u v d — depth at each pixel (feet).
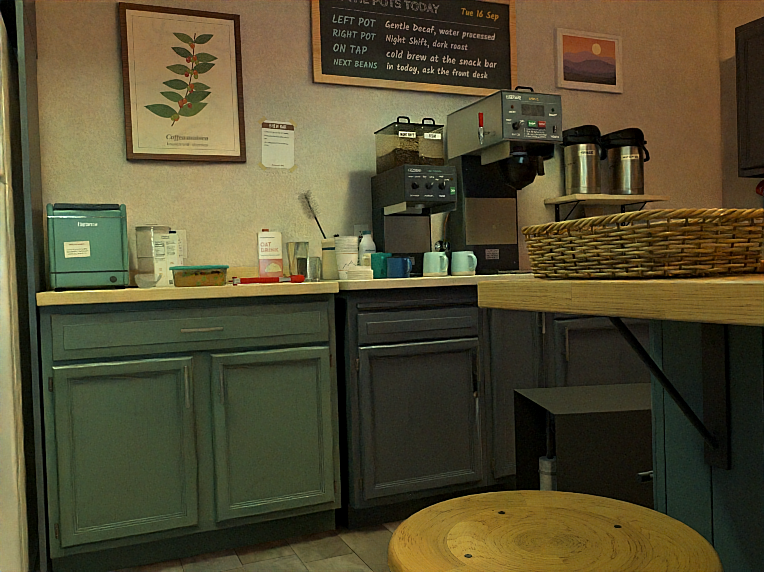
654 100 12.329
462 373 8.480
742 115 11.320
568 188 11.109
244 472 7.534
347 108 10.026
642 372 9.617
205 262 9.241
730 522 3.203
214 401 7.373
